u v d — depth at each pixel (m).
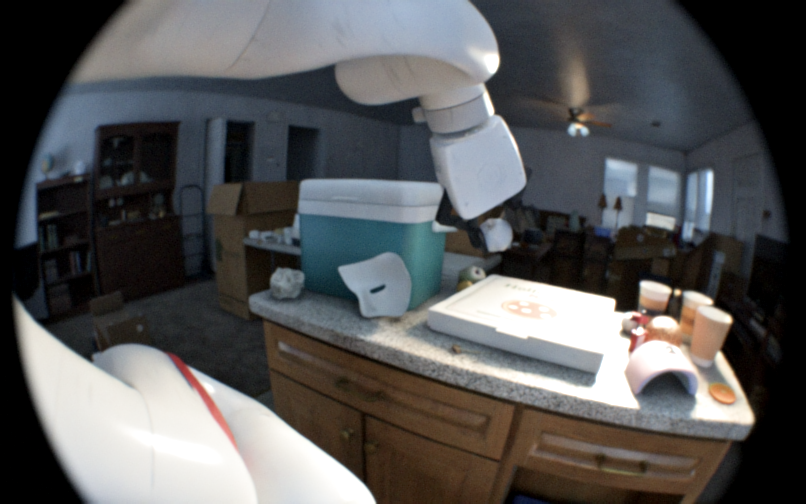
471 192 0.405
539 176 6.513
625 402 0.467
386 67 0.251
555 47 2.250
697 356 0.550
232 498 0.130
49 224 2.191
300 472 0.197
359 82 0.271
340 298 0.911
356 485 0.209
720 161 2.997
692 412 0.401
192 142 3.778
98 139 2.360
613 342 0.689
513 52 2.579
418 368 0.641
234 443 0.205
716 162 3.164
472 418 0.636
